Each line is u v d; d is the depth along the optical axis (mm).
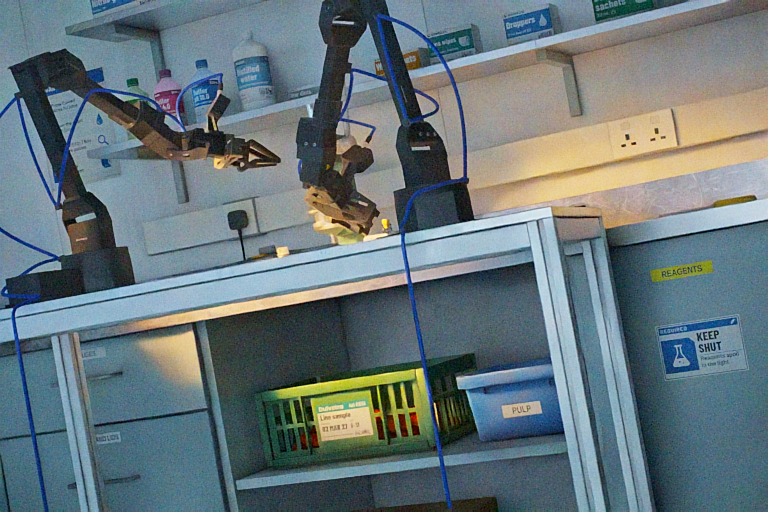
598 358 2554
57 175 2532
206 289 2222
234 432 2953
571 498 3279
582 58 3229
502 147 3273
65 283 2425
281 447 3053
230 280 2208
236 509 2916
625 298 2527
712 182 3106
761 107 3024
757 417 2442
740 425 2455
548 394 2741
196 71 3659
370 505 3467
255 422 3037
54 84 2568
